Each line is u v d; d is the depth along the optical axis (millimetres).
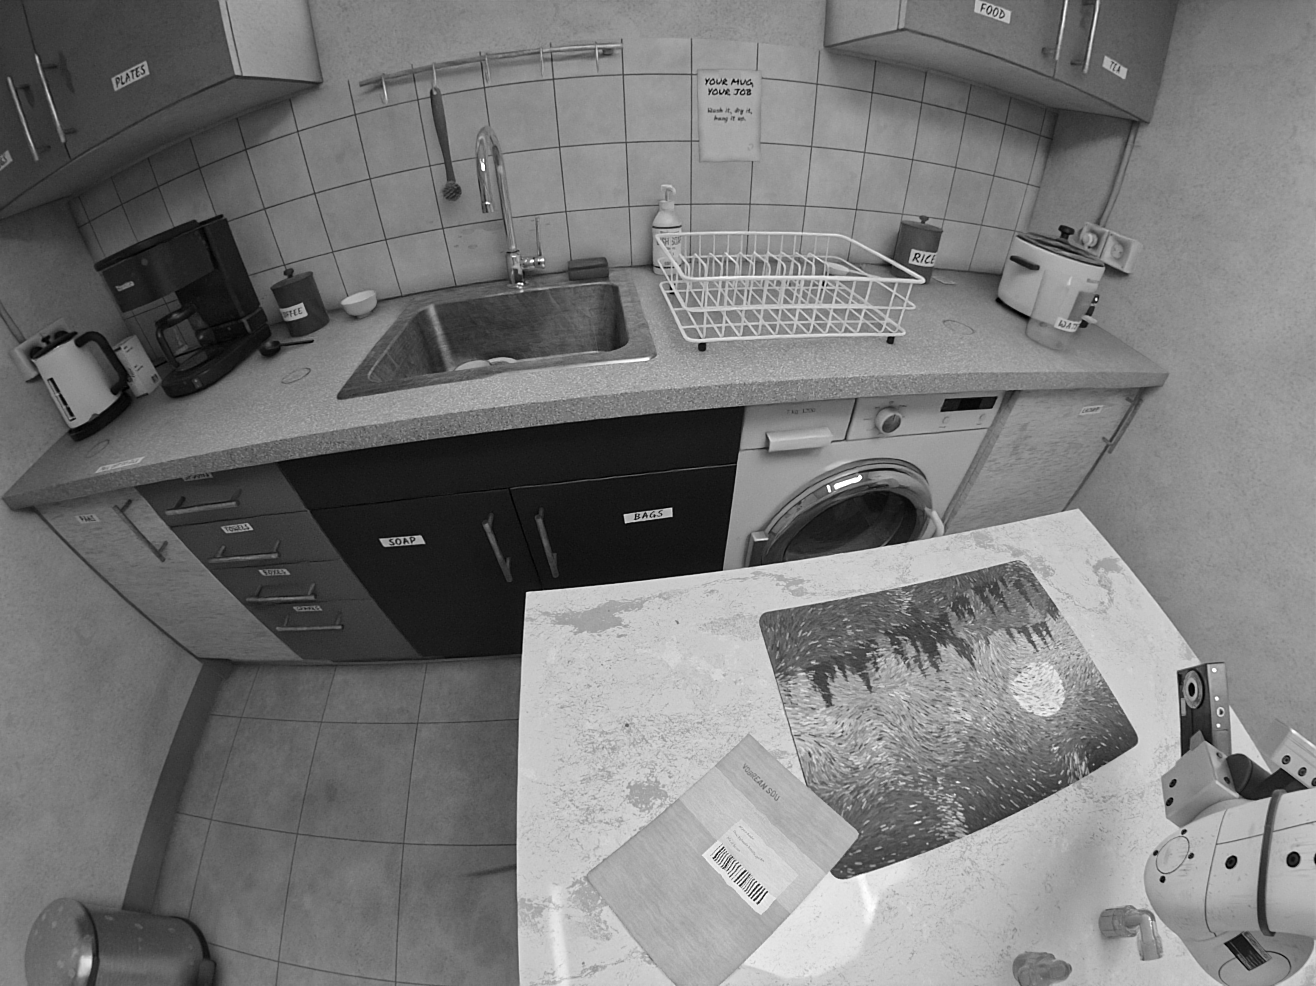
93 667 673
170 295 848
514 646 1105
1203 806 167
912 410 792
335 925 681
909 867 311
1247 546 569
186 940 516
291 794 901
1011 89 768
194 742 938
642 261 1071
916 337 763
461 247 975
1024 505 1038
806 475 873
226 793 862
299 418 608
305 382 701
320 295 902
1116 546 935
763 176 958
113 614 769
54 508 581
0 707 403
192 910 607
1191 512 711
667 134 873
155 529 677
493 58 685
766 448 814
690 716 443
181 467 558
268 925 641
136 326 864
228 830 789
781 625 517
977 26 508
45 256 559
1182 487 733
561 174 903
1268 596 513
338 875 771
